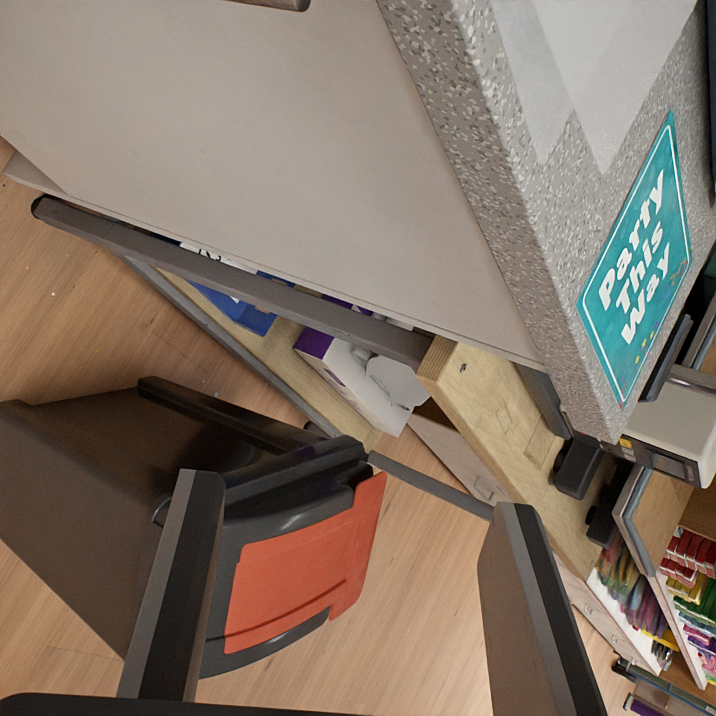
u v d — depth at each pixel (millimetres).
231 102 584
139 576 1038
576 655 137
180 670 124
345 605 1315
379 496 1298
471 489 2674
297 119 555
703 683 5716
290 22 456
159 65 590
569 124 424
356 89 482
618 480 1472
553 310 517
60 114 803
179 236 990
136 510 1056
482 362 903
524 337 707
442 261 648
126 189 922
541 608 145
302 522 1127
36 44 674
